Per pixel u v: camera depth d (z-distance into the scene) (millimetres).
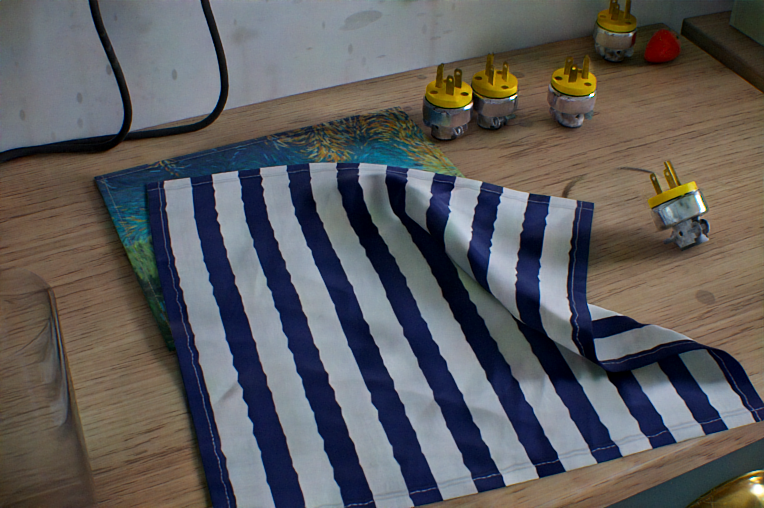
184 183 745
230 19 793
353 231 705
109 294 657
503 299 643
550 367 612
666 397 594
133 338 627
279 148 784
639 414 583
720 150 803
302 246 691
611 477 550
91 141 788
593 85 794
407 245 694
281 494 536
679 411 585
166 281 661
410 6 856
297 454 557
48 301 651
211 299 649
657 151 799
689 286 673
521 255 688
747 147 808
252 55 821
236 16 793
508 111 796
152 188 740
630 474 555
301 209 722
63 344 621
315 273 670
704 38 970
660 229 693
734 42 954
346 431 571
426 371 608
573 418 581
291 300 649
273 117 826
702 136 819
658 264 691
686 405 589
